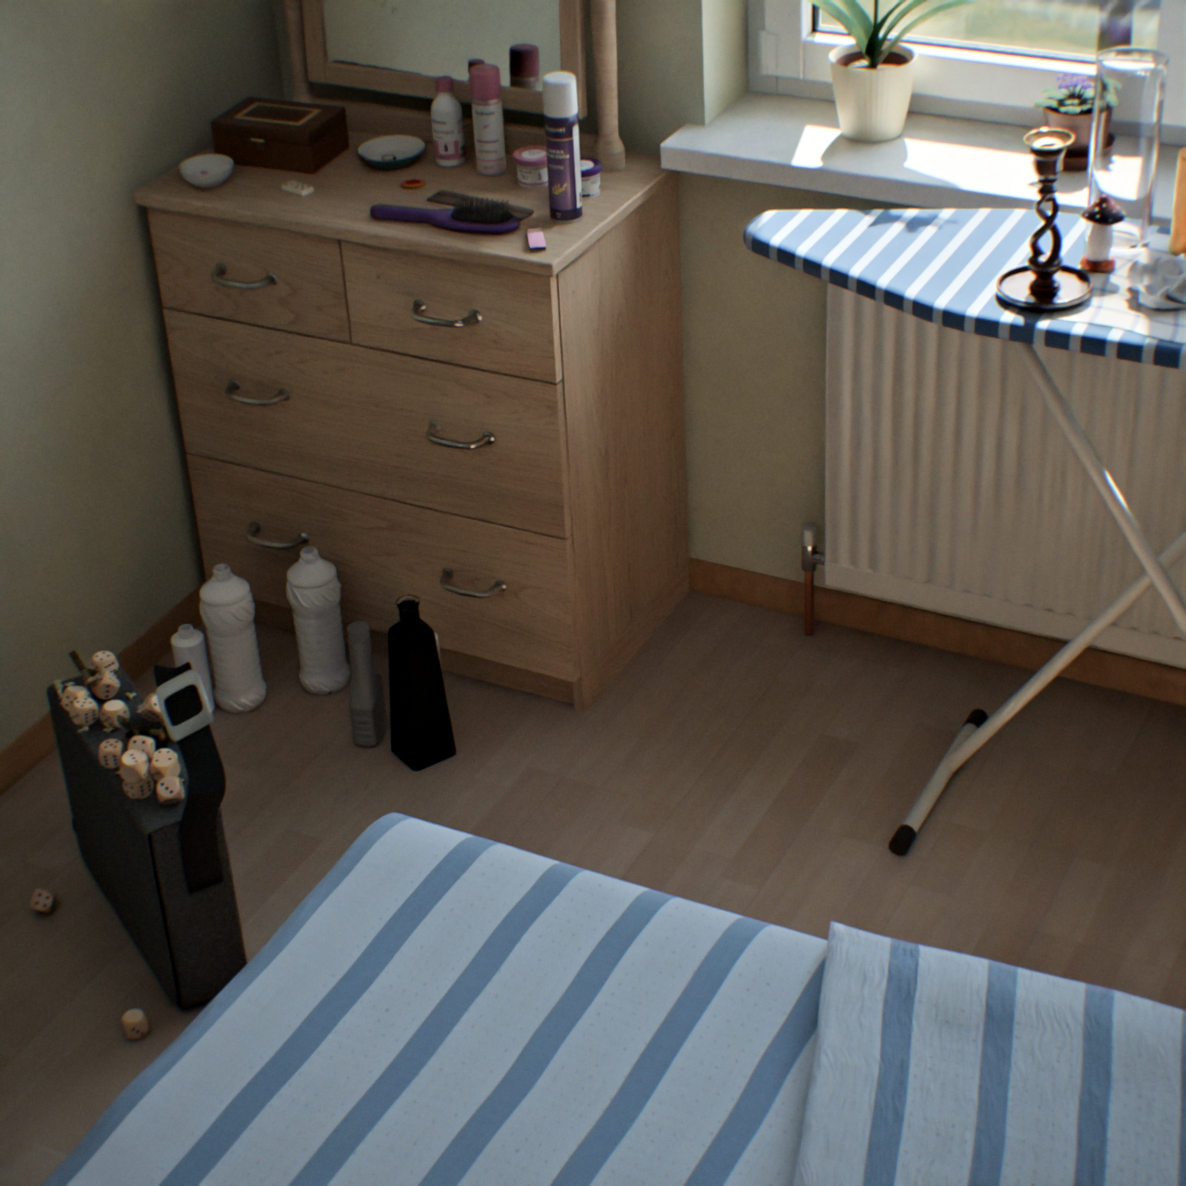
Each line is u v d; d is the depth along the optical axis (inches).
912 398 135.47
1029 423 132.33
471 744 140.98
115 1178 82.53
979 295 112.36
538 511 135.81
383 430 138.49
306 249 134.31
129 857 119.41
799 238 119.40
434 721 138.08
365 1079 86.66
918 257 116.60
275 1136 84.35
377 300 133.66
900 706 142.21
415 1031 88.79
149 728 121.12
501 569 139.54
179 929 118.08
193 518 152.08
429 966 91.98
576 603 139.07
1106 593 135.53
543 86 126.79
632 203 133.32
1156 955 121.50
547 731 141.77
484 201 133.57
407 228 131.07
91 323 138.20
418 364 134.59
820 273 117.08
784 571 151.18
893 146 132.98
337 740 142.04
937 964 88.59
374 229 131.19
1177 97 128.40
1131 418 129.28
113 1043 119.63
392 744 140.36
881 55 131.36
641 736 140.82
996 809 132.89
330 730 143.00
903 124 134.27
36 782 139.80
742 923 93.54
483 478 136.58
